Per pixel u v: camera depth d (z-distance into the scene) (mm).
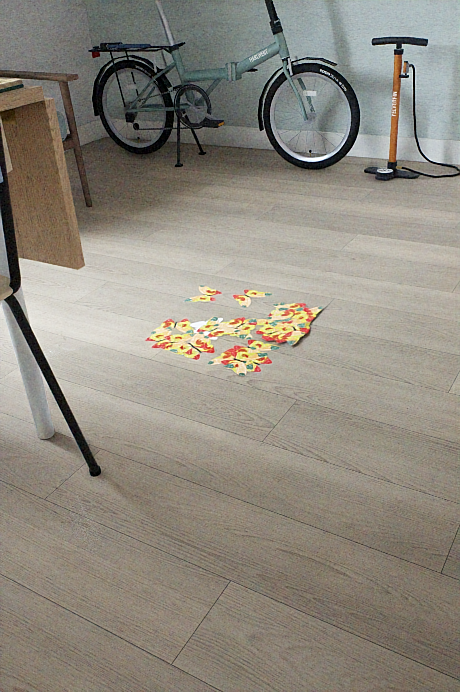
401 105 3246
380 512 1272
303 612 1091
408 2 3021
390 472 1367
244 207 2877
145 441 1510
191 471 1411
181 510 1313
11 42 3517
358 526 1245
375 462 1397
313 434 1492
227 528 1262
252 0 3384
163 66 3826
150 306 2104
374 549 1195
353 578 1143
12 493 1387
